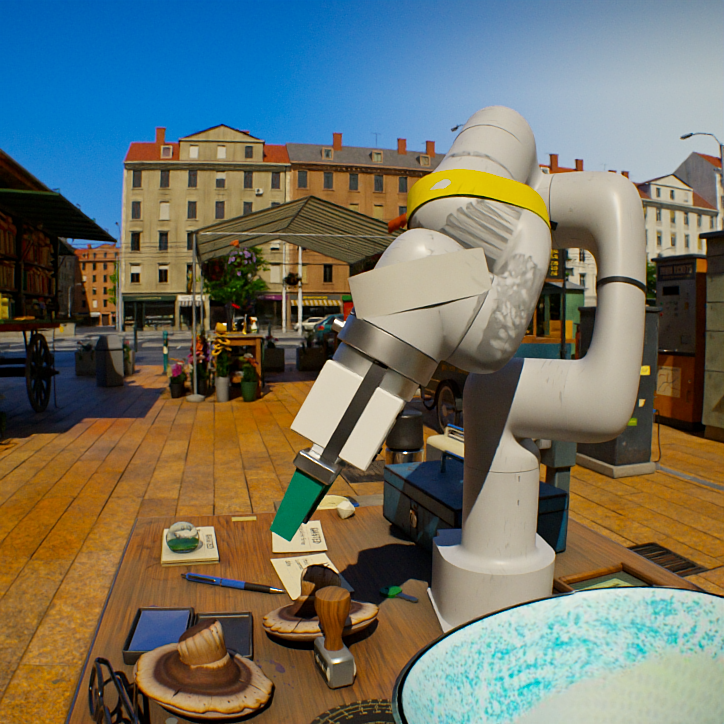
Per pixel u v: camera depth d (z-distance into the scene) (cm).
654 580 64.6
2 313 474.7
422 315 41.5
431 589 66.7
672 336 564.6
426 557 79.3
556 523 78.0
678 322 555.2
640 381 387.7
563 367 54.7
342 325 45.3
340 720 43.7
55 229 639.7
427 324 41.7
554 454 157.5
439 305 41.5
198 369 797.1
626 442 388.4
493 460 57.4
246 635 57.1
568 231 57.3
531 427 55.7
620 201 53.3
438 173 48.2
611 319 51.8
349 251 1122.1
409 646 56.0
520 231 46.2
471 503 59.4
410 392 43.7
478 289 41.7
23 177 498.2
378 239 940.4
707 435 502.4
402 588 69.6
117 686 42.6
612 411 51.3
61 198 446.7
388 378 42.1
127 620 59.0
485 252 47.2
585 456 420.1
